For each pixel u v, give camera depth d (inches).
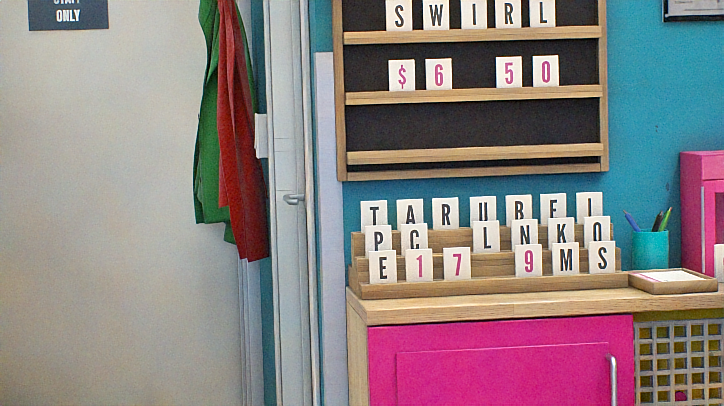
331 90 117.38
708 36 120.62
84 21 195.78
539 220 120.09
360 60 117.07
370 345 106.96
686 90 120.73
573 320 108.55
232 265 200.37
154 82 197.48
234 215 178.16
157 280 199.36
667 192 121.14
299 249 164.43
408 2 115.88
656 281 110.94
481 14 116.59
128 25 196.58
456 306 107.34
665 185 121.08
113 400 199.82
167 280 199.51
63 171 196.94
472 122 118.43
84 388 199.26
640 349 121.06
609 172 120.48
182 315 200.07
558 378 108.60
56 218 197.27
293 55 162.85
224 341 200.96
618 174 120.57
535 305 107.98
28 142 196.16
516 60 117.17
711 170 116.33
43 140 196.37
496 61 117.00
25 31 195.12
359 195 118.29
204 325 200.50
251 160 176.09
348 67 117.00
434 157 116.64
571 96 117.55
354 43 115.30
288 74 163.39
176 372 200.52
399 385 107.29
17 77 195.42
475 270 113.58
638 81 120.22
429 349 107.48
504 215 119.74
